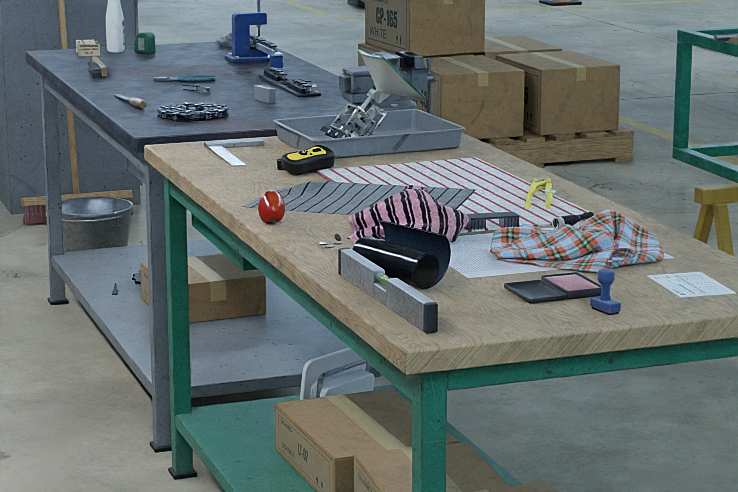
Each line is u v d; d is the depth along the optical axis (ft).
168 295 15.232
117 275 19.674
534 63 28.118
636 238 11.845
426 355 9.687
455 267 11.287
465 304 10.505
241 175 13.878
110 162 25.118
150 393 16.238
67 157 24.901
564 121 27.842
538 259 11.389
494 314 10.311
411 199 11.955
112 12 19.899
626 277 11.064
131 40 24.827
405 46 28.804
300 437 13.966
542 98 27.622
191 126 15.803
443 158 14.482
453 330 10.016
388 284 10.387
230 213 12.706
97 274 19.714
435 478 9.989
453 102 27.206
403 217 11.928
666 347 10.299
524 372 10.030
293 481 13.949
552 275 10.929
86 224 21.210
